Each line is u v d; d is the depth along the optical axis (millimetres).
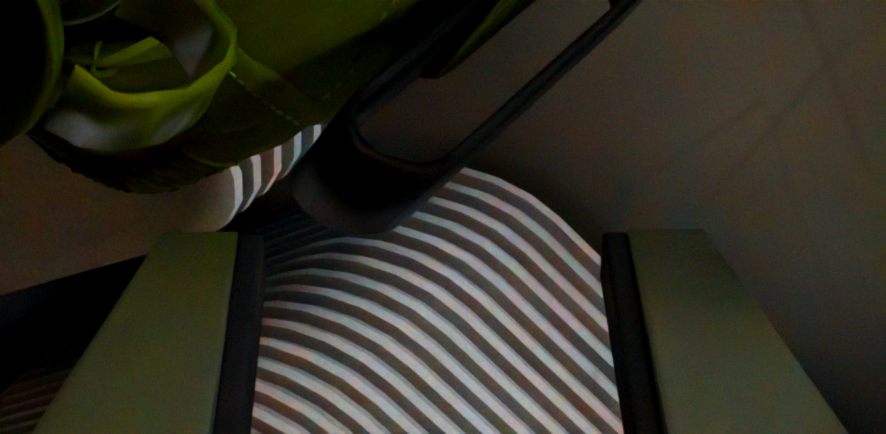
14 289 414
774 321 433
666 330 155
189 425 143
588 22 394
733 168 405
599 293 421
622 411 154
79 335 477
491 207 416
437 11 237
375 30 225
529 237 417
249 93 221
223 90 218
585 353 416
